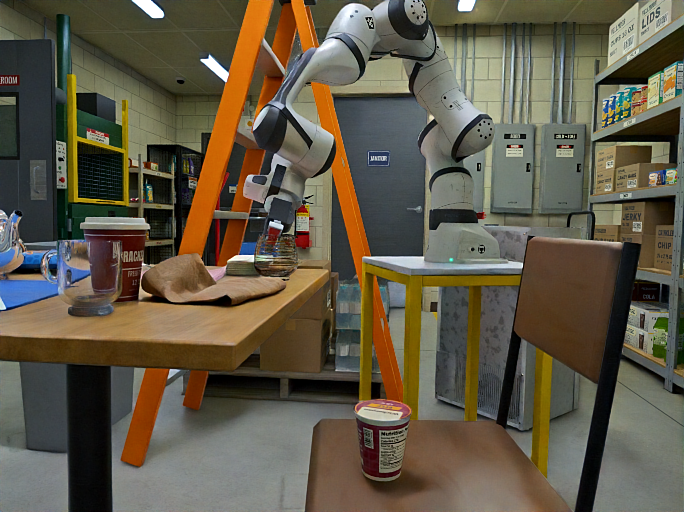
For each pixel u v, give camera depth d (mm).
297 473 1736
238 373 2446
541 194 4734
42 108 3568
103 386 928
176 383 2665
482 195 4778
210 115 7671
